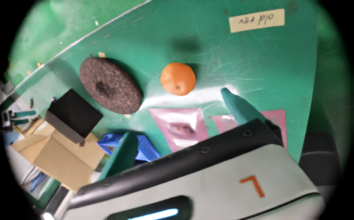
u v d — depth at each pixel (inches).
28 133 32.37
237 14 8.67
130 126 22.21
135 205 2.26
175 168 2.63
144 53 12.73
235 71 11.26
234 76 11.57
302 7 7.18
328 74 35.84
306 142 49.01
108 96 17.31
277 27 8.38
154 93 15.72
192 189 2.07
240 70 11.08
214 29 9.71
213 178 2.06
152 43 11.85
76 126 19.45
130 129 22.86
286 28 8.23
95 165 28.92
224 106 13.93
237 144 2.43
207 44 10.55
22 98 31.62
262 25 8.58
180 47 11.35
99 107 21.37
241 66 10.85
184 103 15.33
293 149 14.83
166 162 2.88
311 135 49.38
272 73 10.41
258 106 12.72
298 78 9.96
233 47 10.11
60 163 22.73
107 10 43.86
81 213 2.61
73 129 19.08
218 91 13.00
